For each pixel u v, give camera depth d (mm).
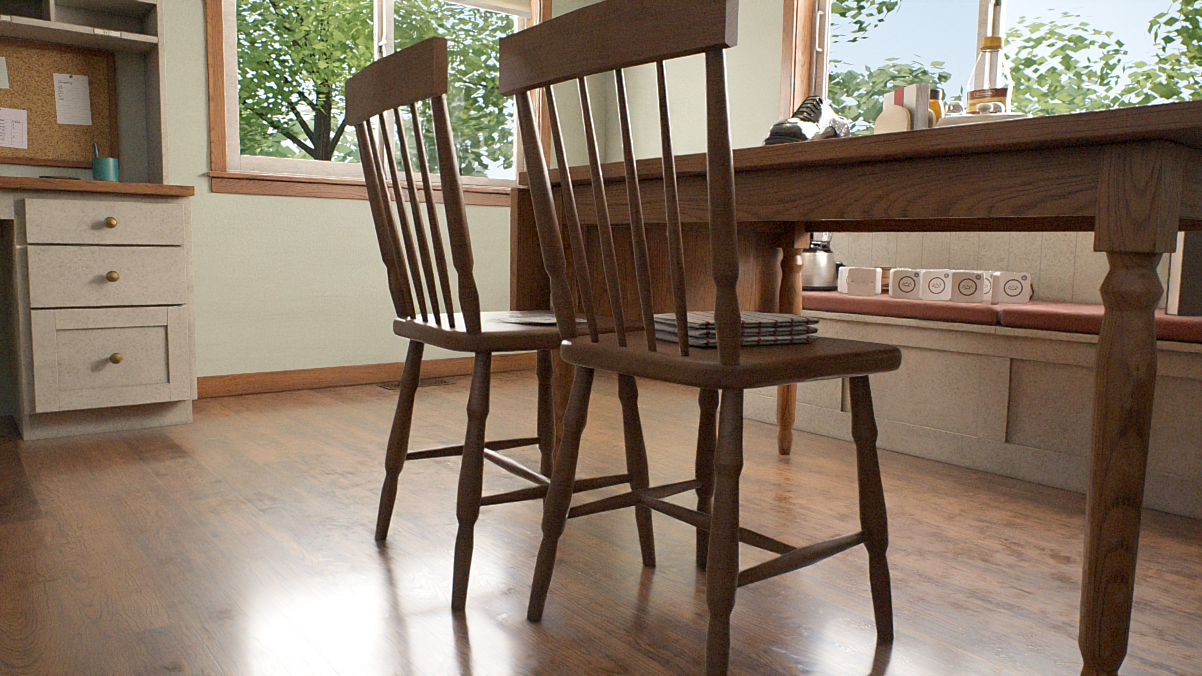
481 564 1613
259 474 2208
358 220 3571
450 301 1458
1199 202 1087
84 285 2507
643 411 3137
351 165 3668
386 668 1213
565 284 1316
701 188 1573
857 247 3142
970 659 1269
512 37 1249
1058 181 1076
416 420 2912
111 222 2506
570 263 1950
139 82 3037
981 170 1154
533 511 1939
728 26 945
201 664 1216
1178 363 1975
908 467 2388
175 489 2064
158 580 1513
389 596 1460
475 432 1422
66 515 1858
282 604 1421
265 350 3388
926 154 1182
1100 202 1035
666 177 1067
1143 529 1883
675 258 1093
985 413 2346
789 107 3364
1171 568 1651
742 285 2415
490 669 1215
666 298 2244
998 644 1319
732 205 1019
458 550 1410
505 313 1787
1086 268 2523
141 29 3019
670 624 1370
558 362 1973
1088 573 1076
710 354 1156
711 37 956
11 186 2347
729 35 948
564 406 1984
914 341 2505
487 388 1434
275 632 1319
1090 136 980
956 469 2375
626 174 1122
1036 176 1097
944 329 2419
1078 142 1029
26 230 2411
